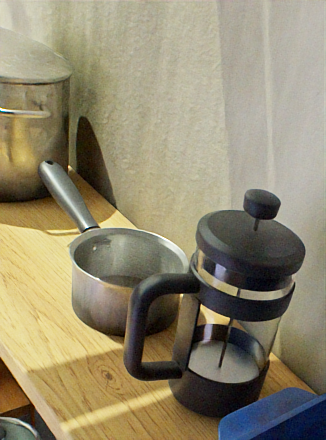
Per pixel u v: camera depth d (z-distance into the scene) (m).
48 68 0.666
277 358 0.623
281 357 0.624
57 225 0.709
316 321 0.567
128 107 0.704
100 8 0.686
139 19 0.636
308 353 0.590
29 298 0.575
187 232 0.688
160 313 0.575
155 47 0.629
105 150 0.776
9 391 1.398
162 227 0.726
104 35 0.697
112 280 0.640
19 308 0.558
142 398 0.510
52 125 0.703
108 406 0.489
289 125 0.518
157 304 0.563
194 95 0.604
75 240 0.568
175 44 0.603
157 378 0.479
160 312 0.574
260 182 0.568
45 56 0.683
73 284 0.559
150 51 0.638
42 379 0.491
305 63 0.484
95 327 0.564
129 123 0.713
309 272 0.554
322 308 0.555
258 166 0.563
